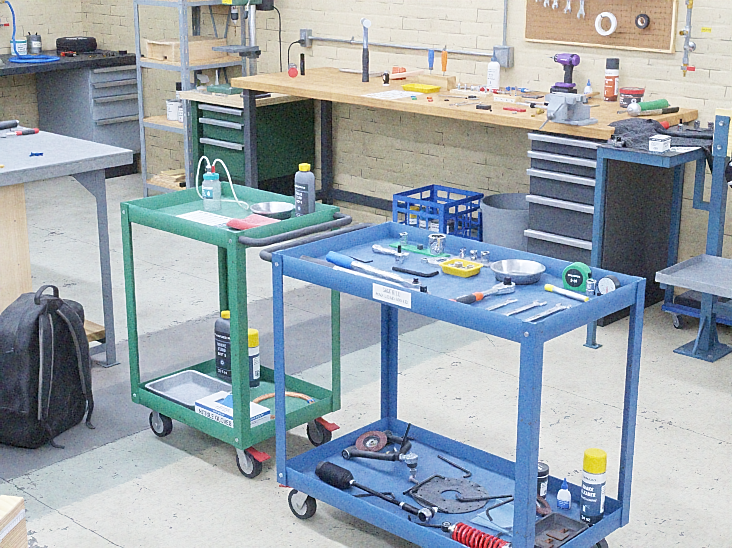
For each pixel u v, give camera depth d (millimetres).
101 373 4749
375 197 6891
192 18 7726
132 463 3967
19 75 8357
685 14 5409
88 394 4245
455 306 2927
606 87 5661
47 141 4820
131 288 4002
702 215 5559
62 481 3840
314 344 5072
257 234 3638
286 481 3529
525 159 6188
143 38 8188
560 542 3180
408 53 6584
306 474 3577
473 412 4375
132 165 8414
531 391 2812
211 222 3876
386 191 6915
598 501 3258
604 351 4990
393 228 3687
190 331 5231
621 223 5206
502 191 6334
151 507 3671
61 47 8296
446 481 3524
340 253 3521
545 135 5180
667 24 5453
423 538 3176
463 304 2908
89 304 5596
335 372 4022
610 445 4102
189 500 3715
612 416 4340
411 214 6055
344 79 6471
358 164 7025
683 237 5651
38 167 4348
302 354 4956
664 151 4655
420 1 6449
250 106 6543
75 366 4223
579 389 4588
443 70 6050
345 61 6924
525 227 5600
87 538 3488
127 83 8134
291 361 4878
